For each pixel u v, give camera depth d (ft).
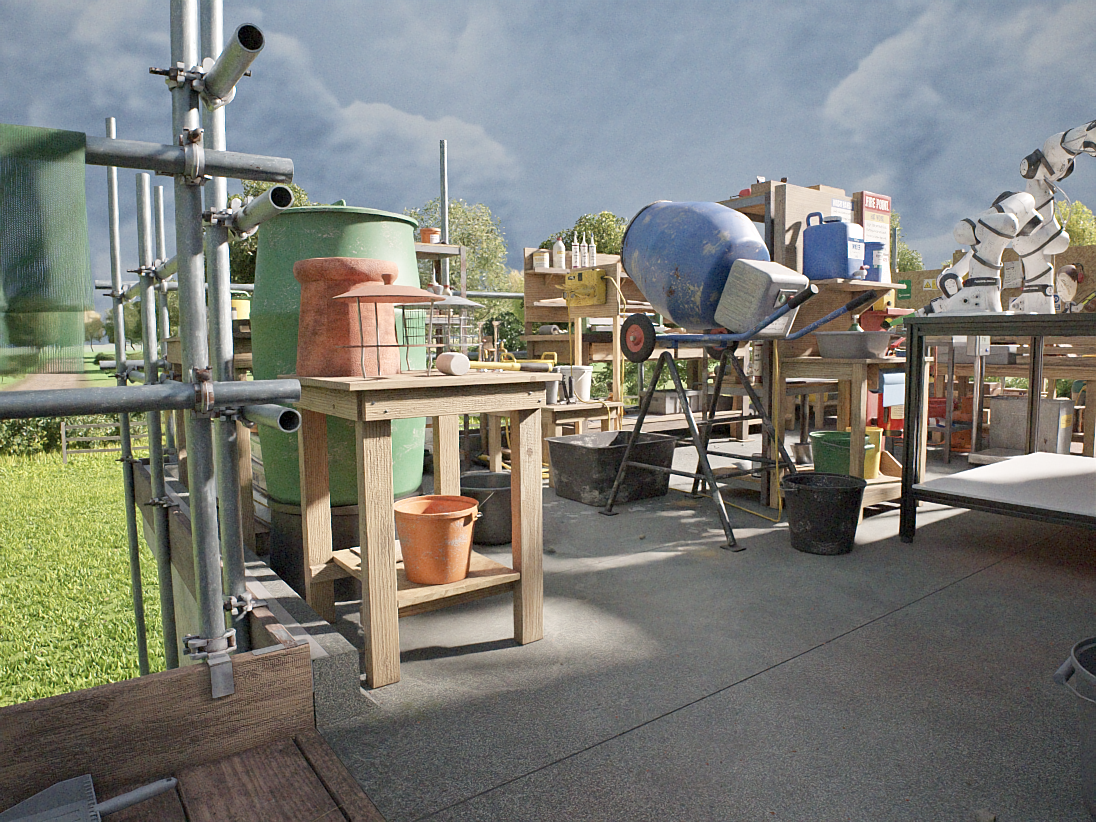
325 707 4.899
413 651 6.133
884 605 7.044
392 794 4.145
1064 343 15.571
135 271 8.466
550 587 7.734
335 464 7.206
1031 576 7.744
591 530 10.087
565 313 17.450
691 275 9.605
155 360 8.740
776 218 10.837
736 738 4.701
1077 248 21.225
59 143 3.723
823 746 4.574
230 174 4.290
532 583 6.254
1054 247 10.063
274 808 3.981
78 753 4.014
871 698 5.182
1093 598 7.014
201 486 4.458
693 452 17.017
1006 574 7.838
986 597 7.153
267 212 4.573
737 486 11.810
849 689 5.330
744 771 4.326
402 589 5.769
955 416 16.547
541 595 6.321
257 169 4.349
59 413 3.841
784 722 4.886
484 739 4.747
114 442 76.795
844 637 6.282
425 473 14.638
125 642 25.680
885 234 12.253
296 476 7.256
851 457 10.081
